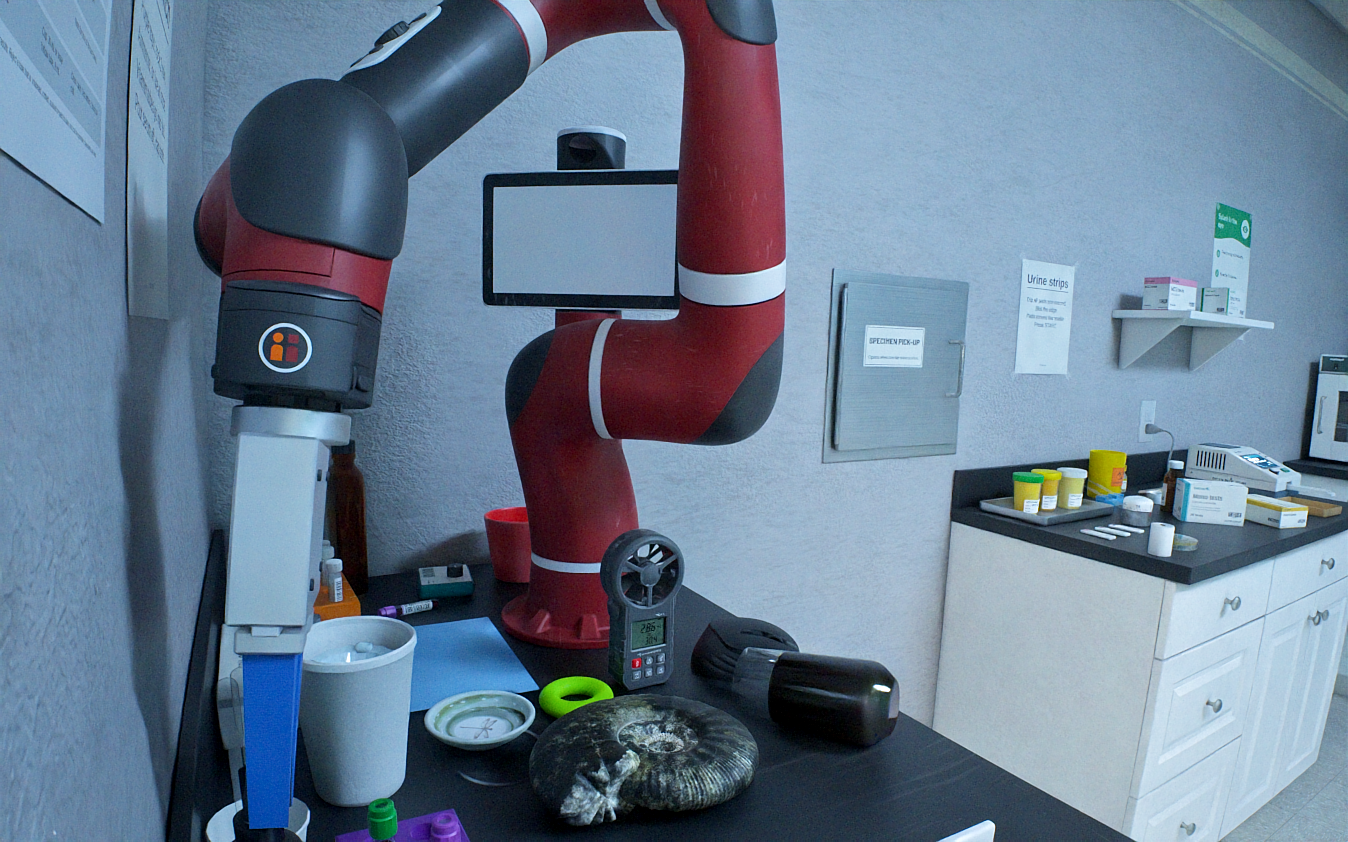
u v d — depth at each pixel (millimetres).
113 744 284
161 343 531
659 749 613
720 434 790
